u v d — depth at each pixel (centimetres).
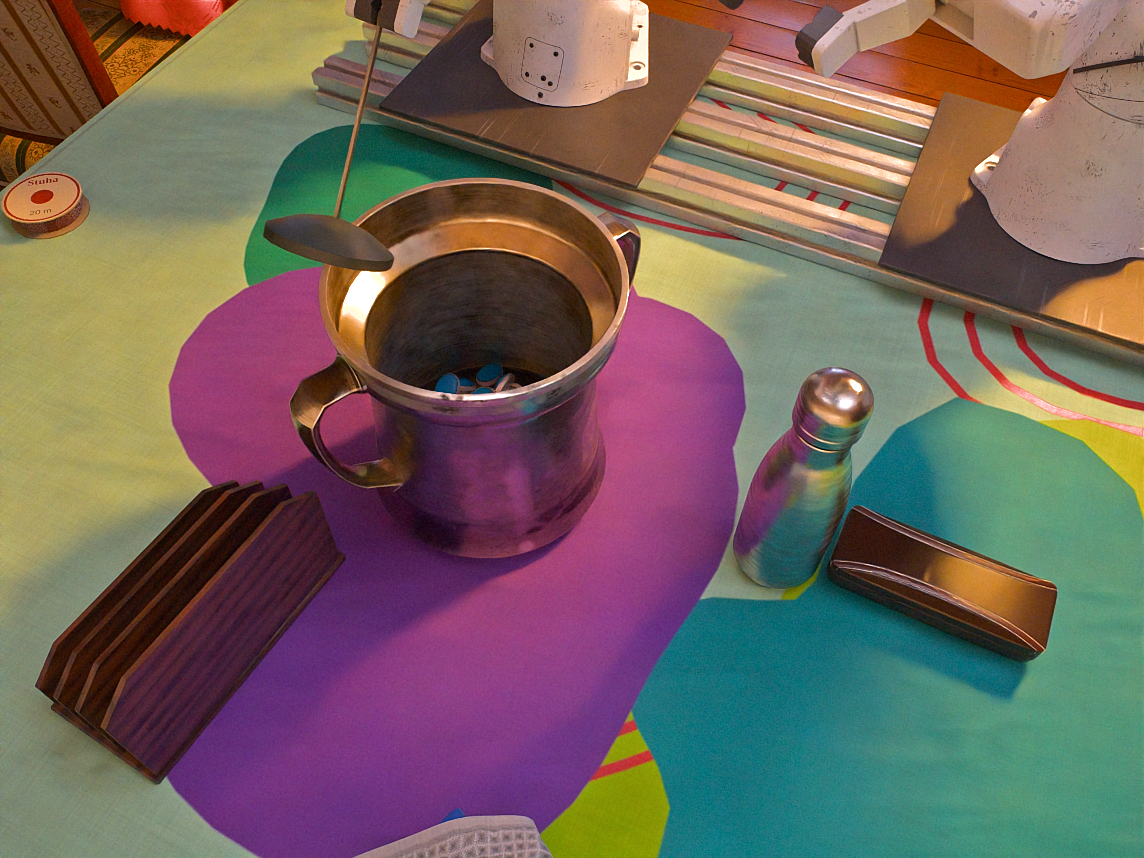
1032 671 69.9
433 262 70.3
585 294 67.6
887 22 36.7
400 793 63.9
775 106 107.0
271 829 62.4
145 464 78.8
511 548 72.5
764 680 69.1
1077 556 75.7
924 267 87.8
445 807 63.4
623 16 96.7
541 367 81.5
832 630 71.5
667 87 103.3
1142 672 70.1
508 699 67.8
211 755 65.1
